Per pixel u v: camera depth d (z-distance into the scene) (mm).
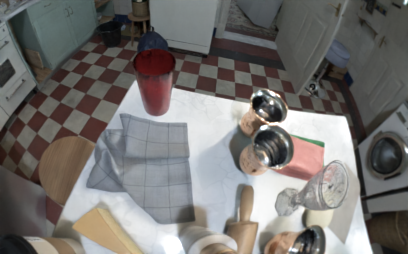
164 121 375
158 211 208
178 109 403
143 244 154
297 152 272
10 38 920
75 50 1897
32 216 368
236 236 137
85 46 2049
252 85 1578
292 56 1646
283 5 2325
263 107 329
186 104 416
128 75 1648
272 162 234
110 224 157
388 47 599
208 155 308
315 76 1688
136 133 325
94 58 1850
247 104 415
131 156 285
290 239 81
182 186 253
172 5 1514
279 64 1867
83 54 1907
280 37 2110
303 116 368
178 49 1911
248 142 327
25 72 1144
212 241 92
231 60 1897
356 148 680
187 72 1712
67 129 1112
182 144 324
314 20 1220
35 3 1106
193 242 97
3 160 690
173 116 387
